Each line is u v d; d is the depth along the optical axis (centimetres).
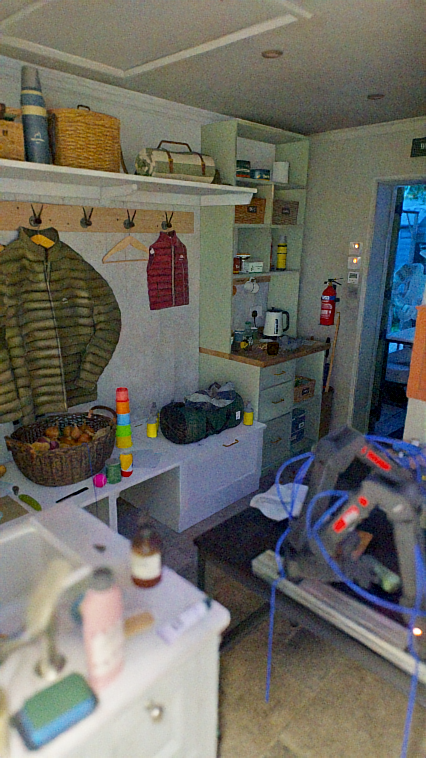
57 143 223.7
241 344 346.7
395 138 339.4
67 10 174.7
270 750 170.4
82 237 269.6
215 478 301.4
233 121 294.3
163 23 183.1
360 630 124.1
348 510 117.5
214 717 111.8
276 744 172.4
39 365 255.6
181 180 250.3
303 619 137.0
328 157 375.3
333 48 205.3
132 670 90.6
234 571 154.2
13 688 87.2
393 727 179.2
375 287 383.5
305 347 355.6
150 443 291.6
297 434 383.3
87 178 227.2
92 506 258.3
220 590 243.2
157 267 300.2
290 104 292.8
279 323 376.7
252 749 170.6
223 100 285.3
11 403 237.5
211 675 107.3
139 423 321.8
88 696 81.7
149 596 108.5
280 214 347.2
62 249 253.5
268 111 309.7
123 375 309.9
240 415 308.9
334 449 131.1
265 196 334.9
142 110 279.5
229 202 305.6
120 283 293.6
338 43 200.1
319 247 395.0
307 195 393.5
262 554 150.6
